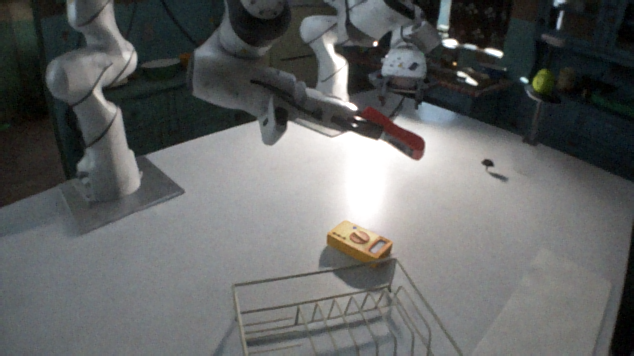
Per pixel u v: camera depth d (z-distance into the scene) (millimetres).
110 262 729
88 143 848
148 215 883
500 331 608
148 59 2190
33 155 2980
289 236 839
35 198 919
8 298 600
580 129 2071
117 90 1806
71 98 740
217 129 2259
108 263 725
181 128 2076
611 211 966
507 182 1097
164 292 672
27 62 3709
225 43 600
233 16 530
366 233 807
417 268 759
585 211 963
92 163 873
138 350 553
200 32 2363
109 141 859
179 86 1962
